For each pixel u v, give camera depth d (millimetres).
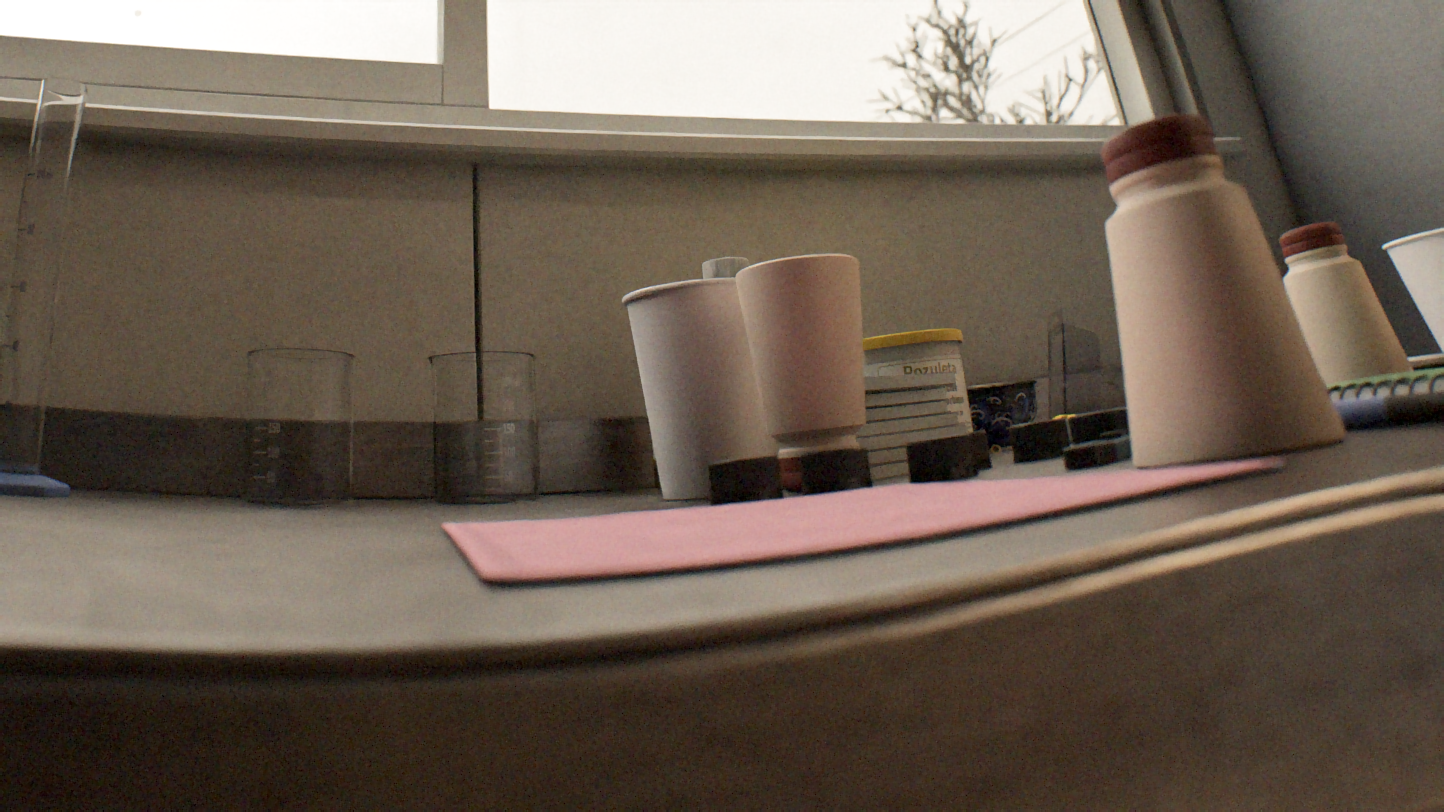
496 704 100
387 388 707
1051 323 860
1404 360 451
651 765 99
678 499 467
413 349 726
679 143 827
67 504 383
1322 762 115
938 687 110
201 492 625
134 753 88
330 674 99
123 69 813
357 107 845
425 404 707
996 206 911
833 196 875
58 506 361
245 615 118
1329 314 475
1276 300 236
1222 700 116
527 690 101
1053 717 111
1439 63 845
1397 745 118
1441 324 620
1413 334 842
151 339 682
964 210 900
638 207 827
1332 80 968
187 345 686
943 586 118
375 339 723
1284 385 221
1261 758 113
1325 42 981
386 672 101
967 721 108
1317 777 113
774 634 111
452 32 907
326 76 856
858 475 358
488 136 791
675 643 108
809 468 367
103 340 672
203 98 815
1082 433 429
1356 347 458
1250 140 1041
